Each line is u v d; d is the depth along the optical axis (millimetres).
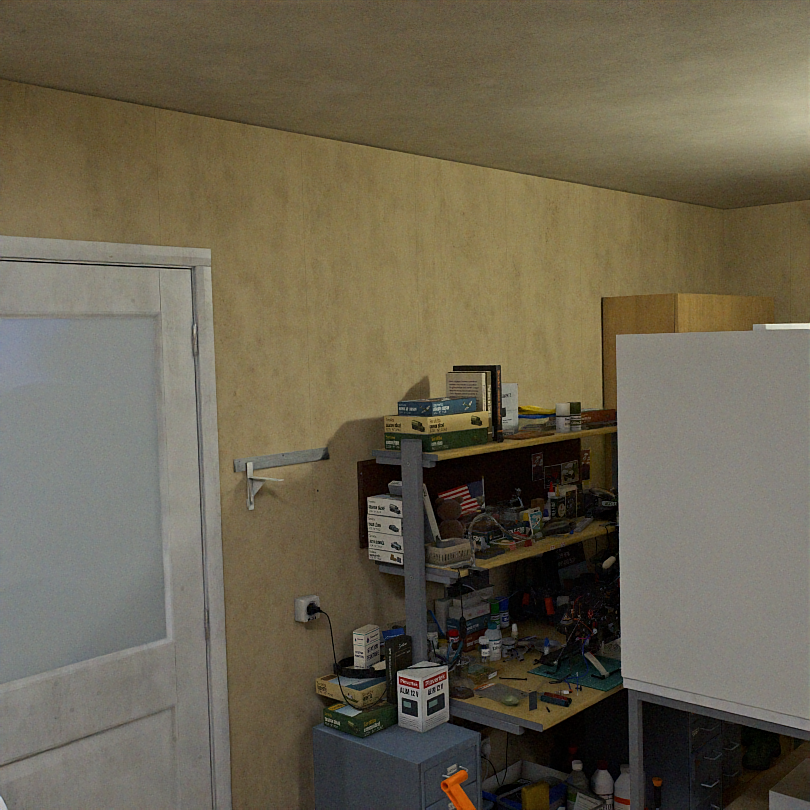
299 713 3181
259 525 3044
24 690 2504
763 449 2667
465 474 3761
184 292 2828
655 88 2688
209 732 2930
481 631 3616
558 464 4218
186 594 2855
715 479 2762
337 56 2305
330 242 3236
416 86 2593
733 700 2770
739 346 2692
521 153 3564
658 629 2908
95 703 2651
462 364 3748
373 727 2983
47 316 2538
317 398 3209
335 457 3273
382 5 1968
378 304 3407
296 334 3137
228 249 2936
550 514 3778
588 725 3880
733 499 2731
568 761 3905
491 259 3864
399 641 3085
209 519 2892
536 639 3697
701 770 3660
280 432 3097
